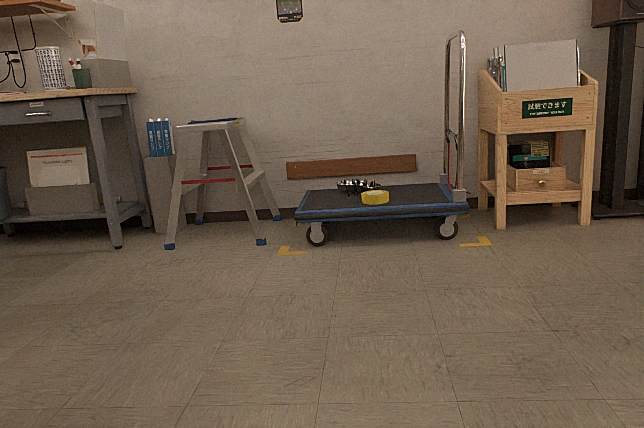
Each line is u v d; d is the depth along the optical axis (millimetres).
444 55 2464
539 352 1251
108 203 2357
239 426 1062
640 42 2379
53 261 2307
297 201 2715
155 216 2635
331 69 2524
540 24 2394
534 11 2381
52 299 1850
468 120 2534
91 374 1314
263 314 1585
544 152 2355
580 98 2079
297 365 1278
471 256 1948
